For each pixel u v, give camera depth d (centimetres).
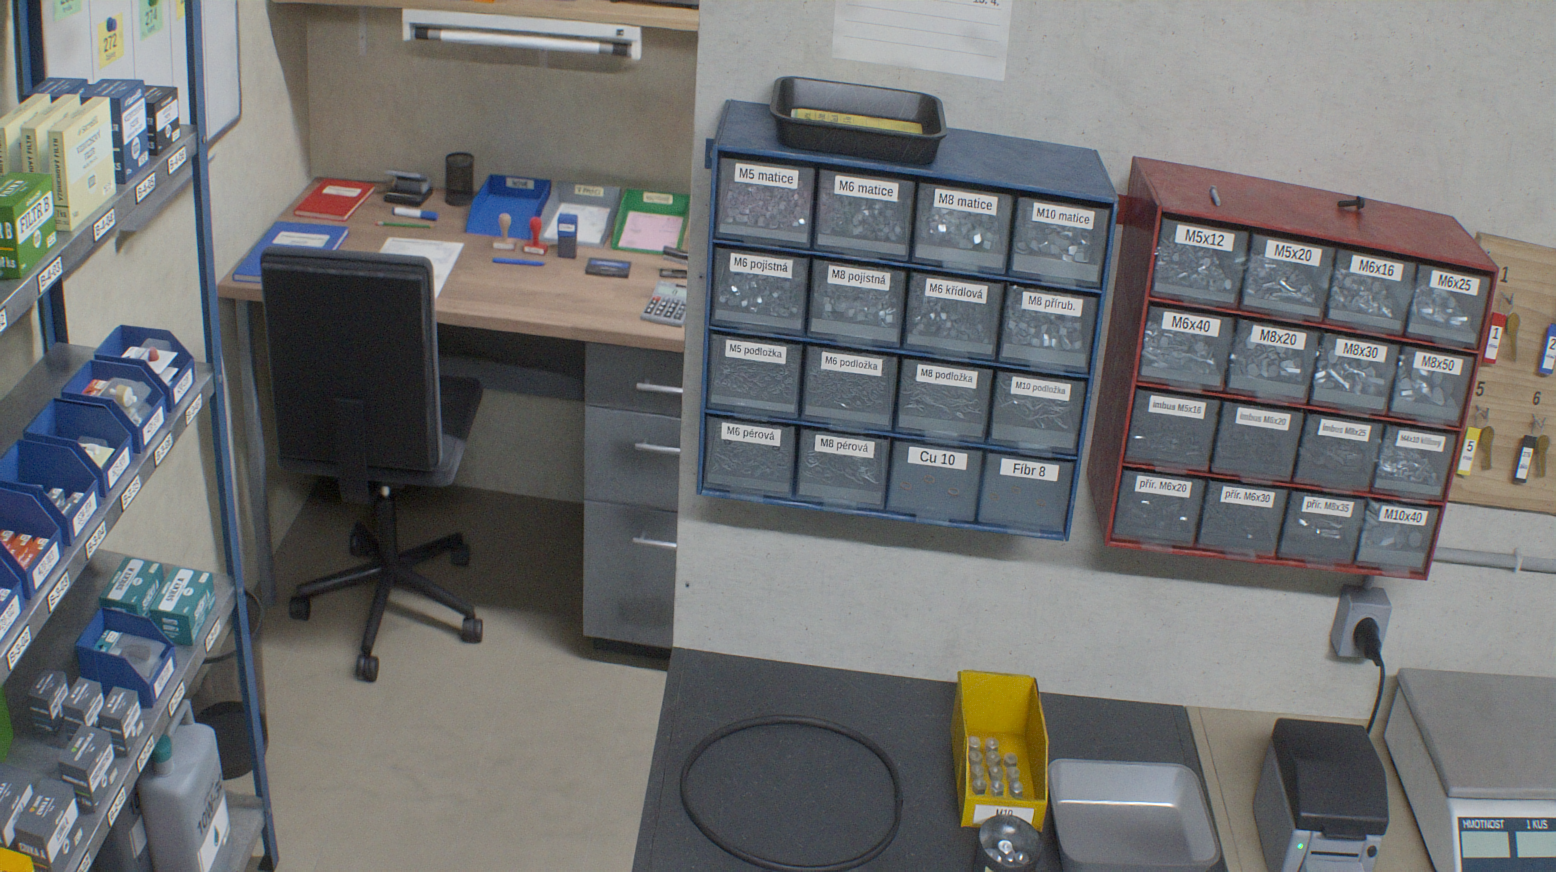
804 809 159.2
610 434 314.5
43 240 167.4
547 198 357.1
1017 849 154.7
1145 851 156.3
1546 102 146.3
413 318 287.5
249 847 254.7
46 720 201.3
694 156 158.9
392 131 361.7
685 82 351.3
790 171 143.2
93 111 178.2
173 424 212.4
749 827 156.0
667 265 333.5
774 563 177.1
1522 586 169.9
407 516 382.7
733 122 149.2
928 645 179.7
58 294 228.1
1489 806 149.5
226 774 287.1
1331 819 144.5
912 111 153.7
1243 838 158.7
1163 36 149.2
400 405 296.5
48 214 168.2
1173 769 162.0
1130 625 176.4
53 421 198.9
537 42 320.8
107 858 234.5
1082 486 169.8
